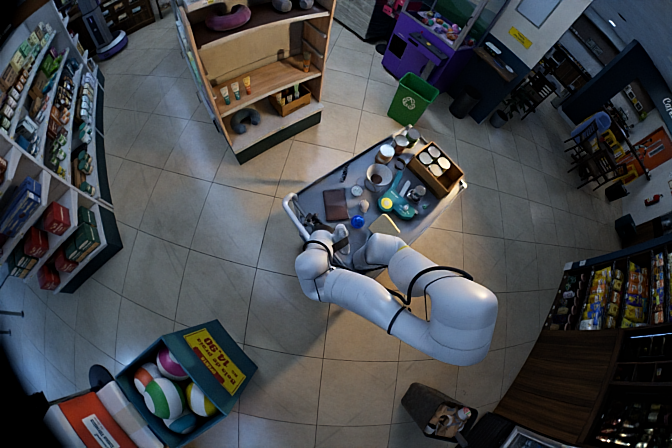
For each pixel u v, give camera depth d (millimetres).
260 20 980
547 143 3489
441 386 1450
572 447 510
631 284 1273
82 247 729
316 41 1476
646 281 1196
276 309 1420
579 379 1019
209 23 800
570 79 5481
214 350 906
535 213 2594
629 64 2491
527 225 2457
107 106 1464
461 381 1501
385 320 308
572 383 1042
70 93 810
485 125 3000
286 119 1798
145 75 1787
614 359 881
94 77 1251
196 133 1755
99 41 1323
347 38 2992
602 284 1641
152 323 1023
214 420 526
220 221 1545
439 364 1538
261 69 1510
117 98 1548
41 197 387
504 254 2177
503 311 1895
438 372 1504
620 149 3714
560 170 3282
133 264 1133
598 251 2826
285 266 1572
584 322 1494
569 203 2991
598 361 1003
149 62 1873
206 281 1330
